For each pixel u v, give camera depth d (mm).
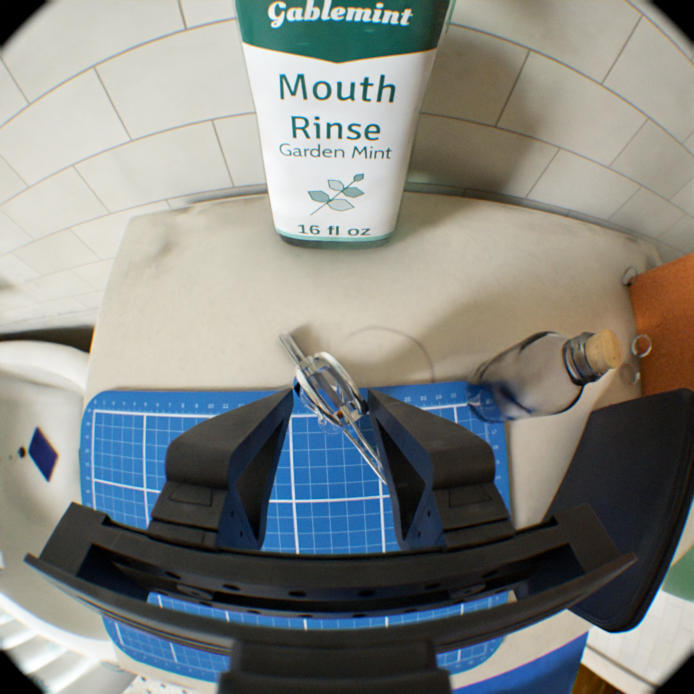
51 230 217
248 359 176
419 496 97
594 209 254
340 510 149
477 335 189
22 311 367
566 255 220
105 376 165
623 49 72
